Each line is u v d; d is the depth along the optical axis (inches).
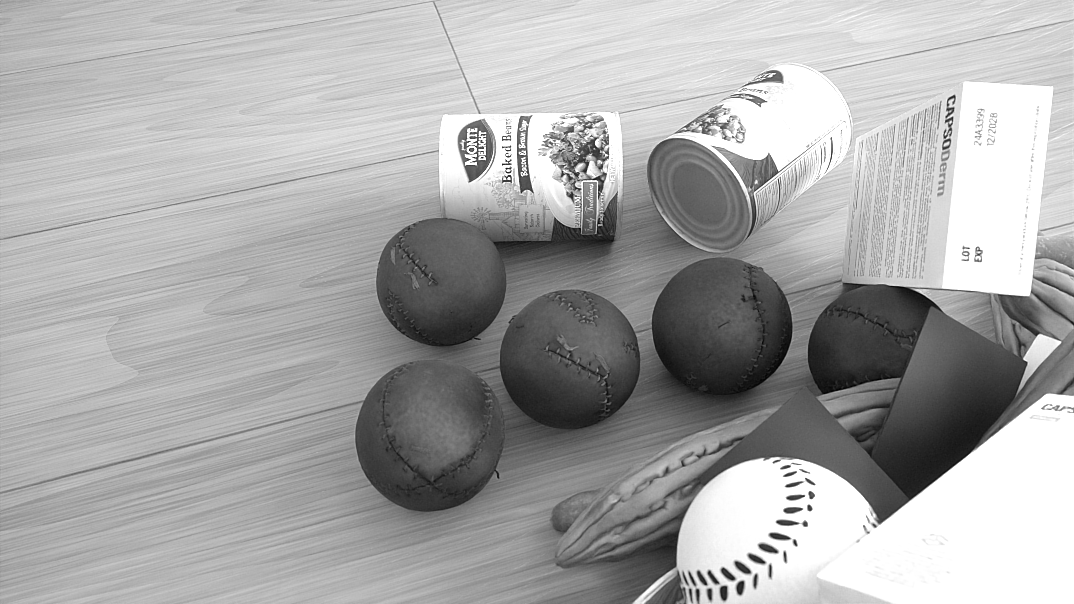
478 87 24.93
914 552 9.64
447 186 18.63
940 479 11.11
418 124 23.86
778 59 25.52
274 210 21.71
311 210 21.68
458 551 15.69
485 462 14.85
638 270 20.12
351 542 15.84
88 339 19.11
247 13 27.78
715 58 25.62
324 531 16.00
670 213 20.70
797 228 20.91
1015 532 9.59
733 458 13.33
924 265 14.69
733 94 20.10
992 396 14.61
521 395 15.92
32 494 16.63
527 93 24.69
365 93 24.85
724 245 19.85
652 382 18.03
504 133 18.81
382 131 23.69
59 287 20.14
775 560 10.18
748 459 13.35
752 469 11.21
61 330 19.29
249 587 15.33
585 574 15.35
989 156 13.70
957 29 26.33
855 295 16.38
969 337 14.31
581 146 18.62
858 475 13.47
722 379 16.27
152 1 28.37
